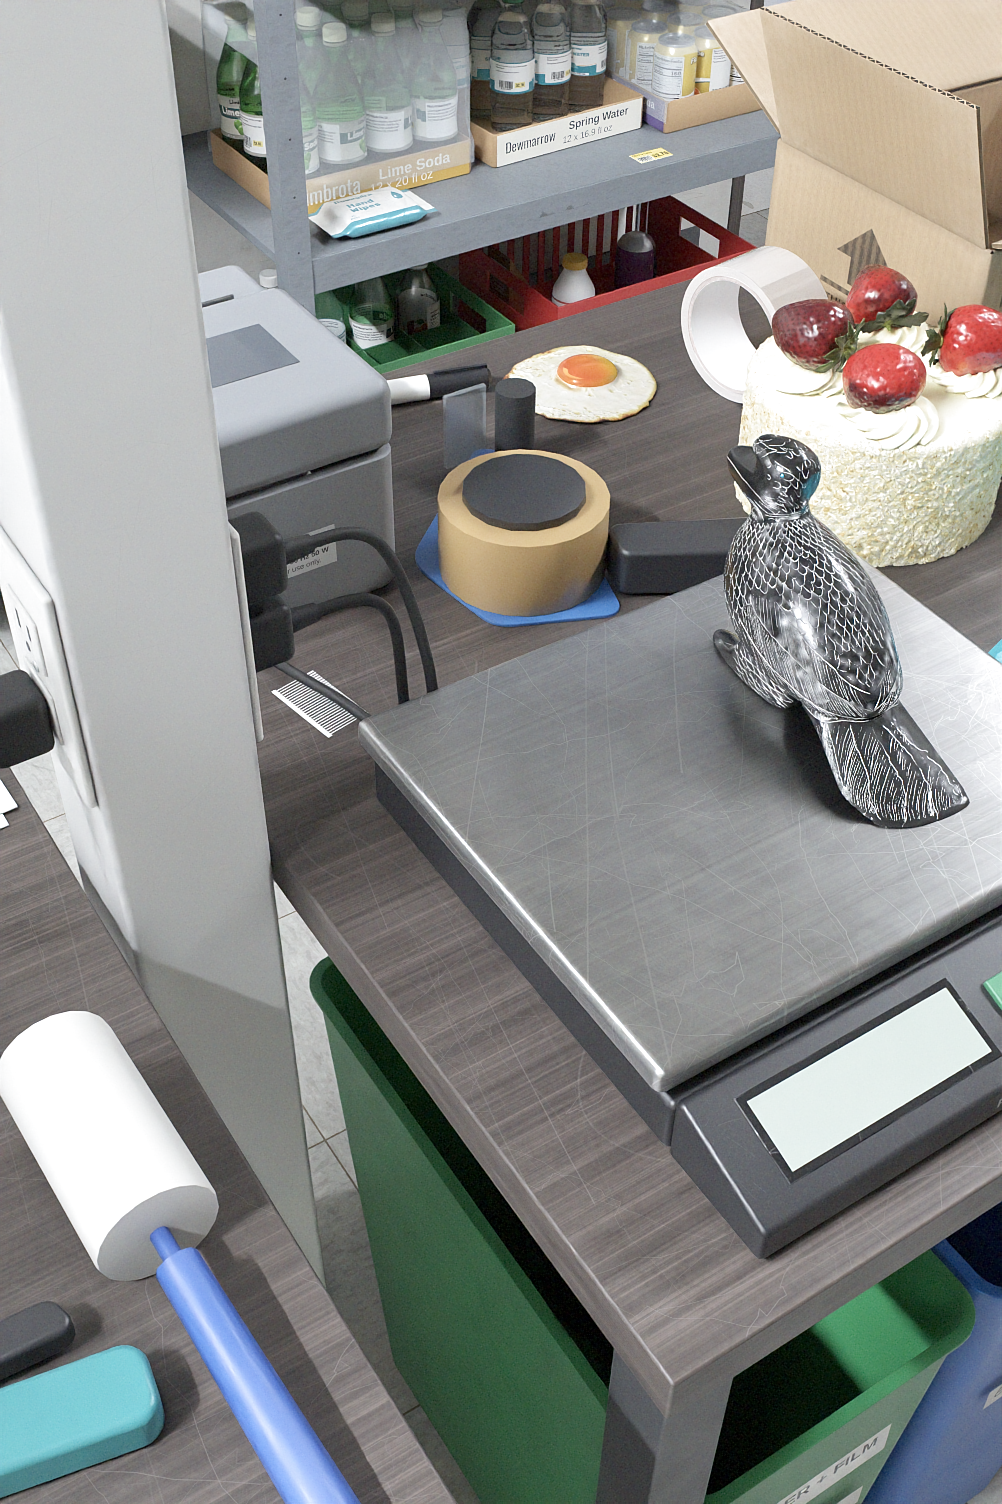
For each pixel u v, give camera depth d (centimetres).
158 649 67.2
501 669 81.5
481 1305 113.2
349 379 86.5
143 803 71.8
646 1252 64.5
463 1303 117.9
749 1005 66.0
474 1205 104.4
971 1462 131.9
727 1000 66.2
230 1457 58.3
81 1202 61.4
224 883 77.8
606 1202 66.1
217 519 64.9
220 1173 67.0
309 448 86.2
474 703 79.6
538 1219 66.6
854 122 104.7
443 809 74.2
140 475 61.7
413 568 97.6
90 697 66.7
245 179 228.4
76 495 60.7
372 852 80.4
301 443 85.7
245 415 83.8
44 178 52.9
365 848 80.6
